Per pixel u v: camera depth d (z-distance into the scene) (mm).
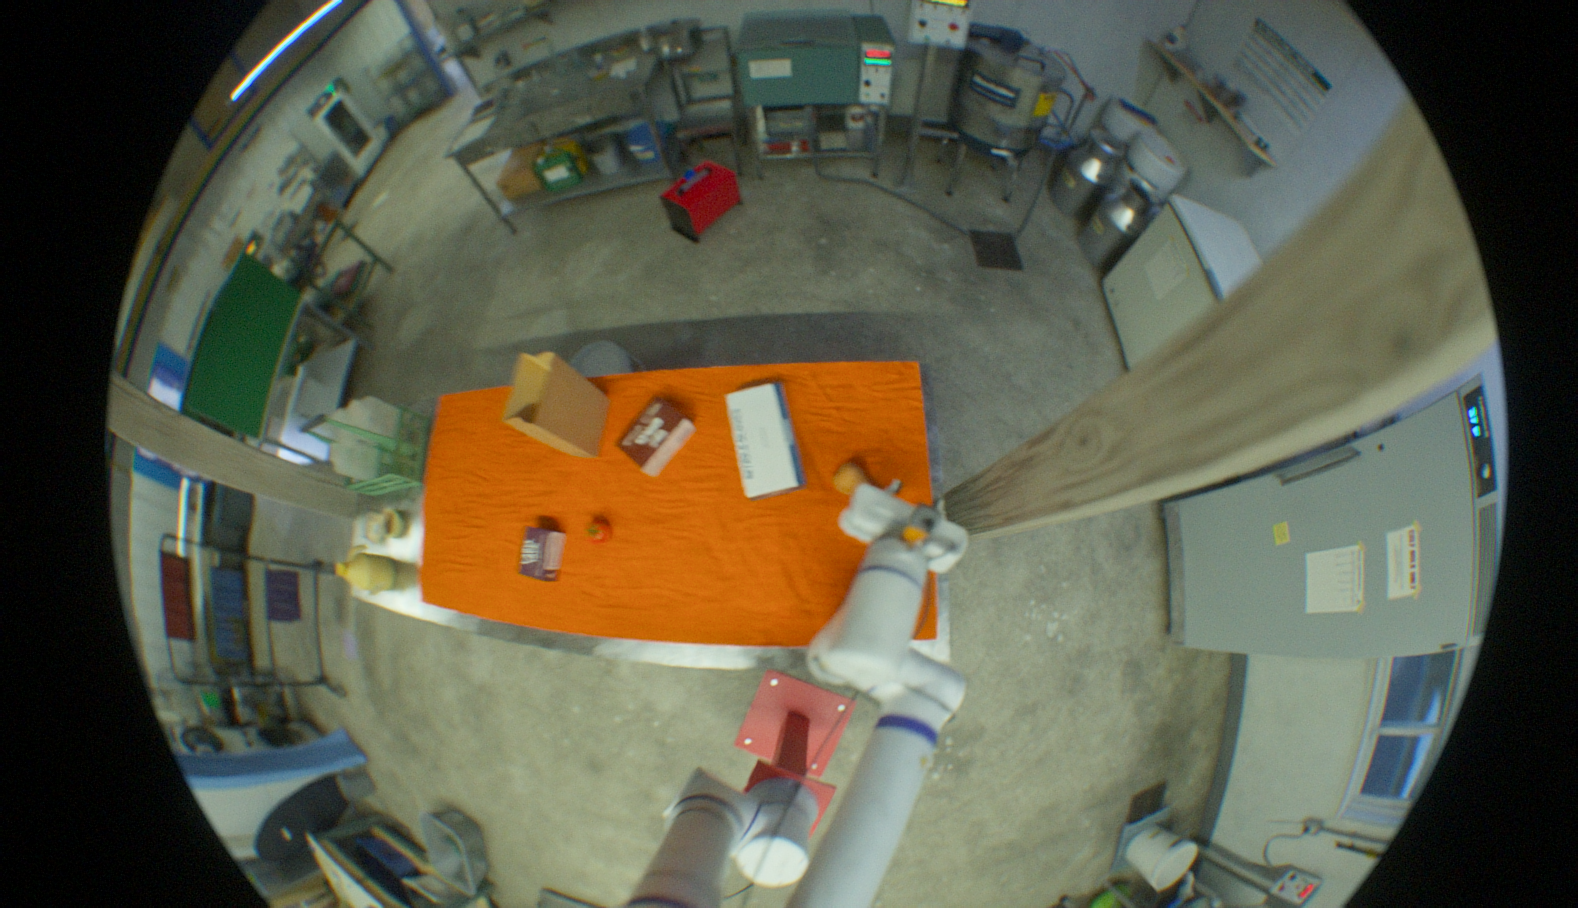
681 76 1896
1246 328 229
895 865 1403
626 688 1667
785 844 678
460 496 984
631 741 1599
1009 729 1574
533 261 2295
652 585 923
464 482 994
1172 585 1550
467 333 2181
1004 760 1532
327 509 877
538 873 1328
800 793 908
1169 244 1449
